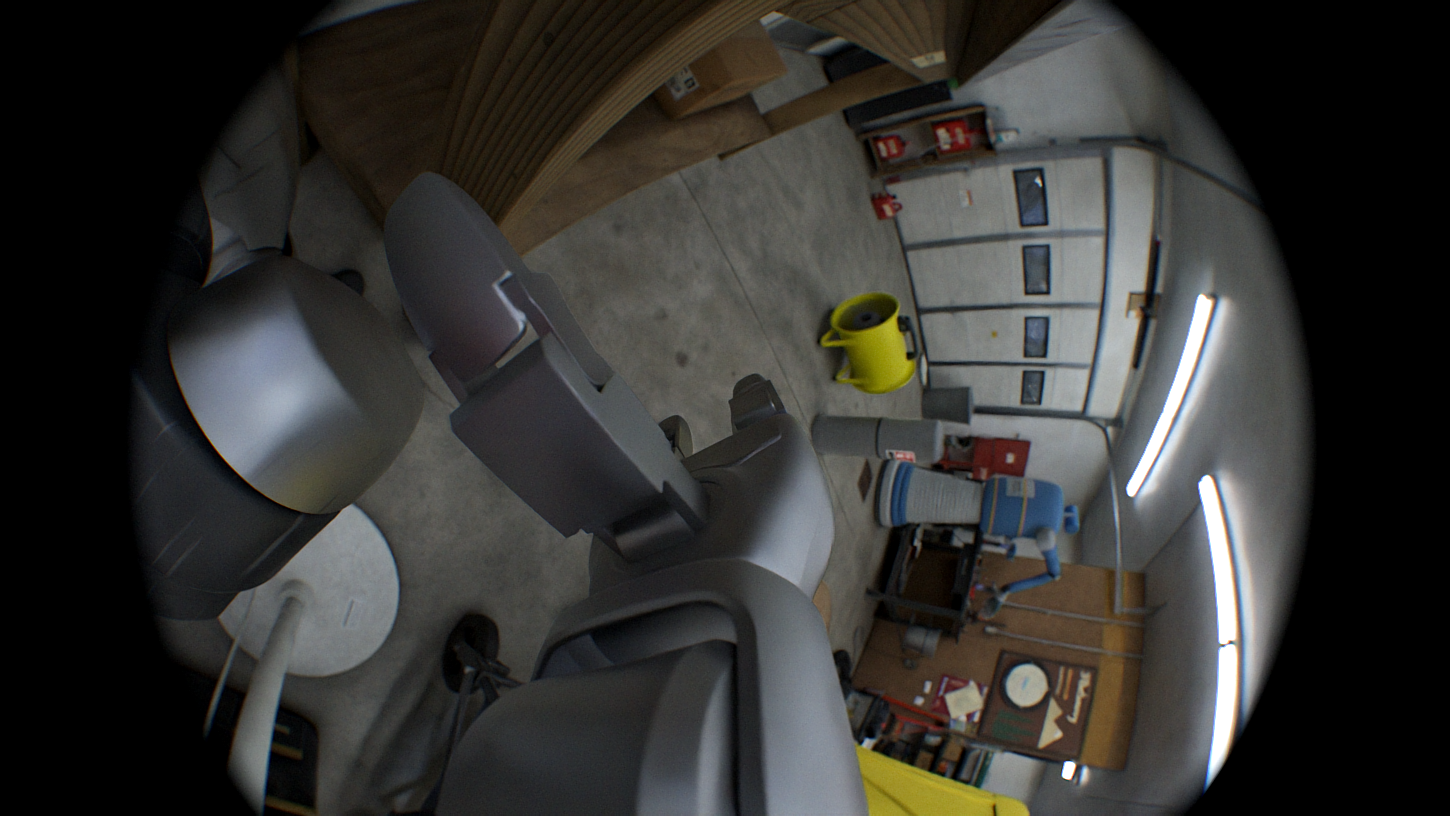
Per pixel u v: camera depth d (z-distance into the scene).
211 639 0.214
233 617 0.252
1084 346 2.657
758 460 0.102
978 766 3.011
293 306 0.053
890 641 3.030
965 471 5.008
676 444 0.189
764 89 1.298
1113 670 1.684
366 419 0.078
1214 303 1.026
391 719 0.479
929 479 2.530
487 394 0.054
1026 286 2.665
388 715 0.475
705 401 1.180
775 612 0.052
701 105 0.643
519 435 0.058
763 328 1.394
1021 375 3.386
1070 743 1.537
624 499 0.069
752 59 0.564
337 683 0.405
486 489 0.687
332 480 0.071
